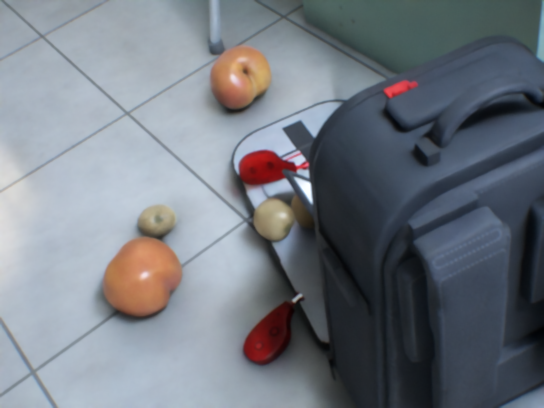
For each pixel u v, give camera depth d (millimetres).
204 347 823
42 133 1124
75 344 856
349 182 505
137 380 810
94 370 828
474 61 514
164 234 945
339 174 515
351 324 618
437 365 525
